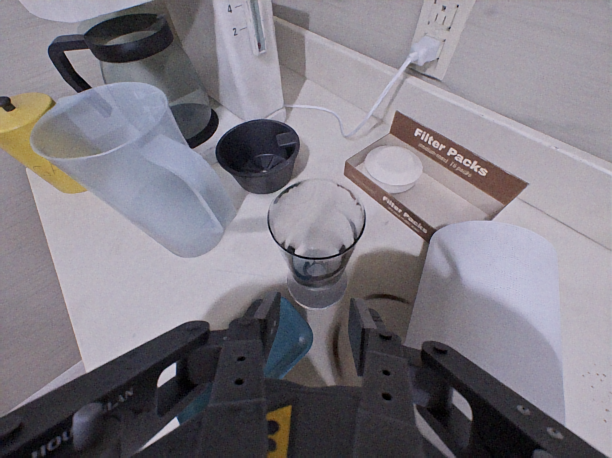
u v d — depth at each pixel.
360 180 0.382
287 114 0.512
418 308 0.230
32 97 0.347
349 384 0.255
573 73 0.282
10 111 0.328
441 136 0.348
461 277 0.211
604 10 0.243
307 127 0.486
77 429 0.053
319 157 0.439
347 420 0.058
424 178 0.400
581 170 0.298
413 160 0.372
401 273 0.317
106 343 0.285
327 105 0.524
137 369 0.069
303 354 0.257
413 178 0.361
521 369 0.163
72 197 0.409
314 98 0.540
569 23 0.264
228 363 0.066
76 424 0.053
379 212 0.370
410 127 0.380
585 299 0.291
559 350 0.180
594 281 0.302
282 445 0.051
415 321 0.224
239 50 0.344
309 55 0.535
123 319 0.299
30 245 0.588
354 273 0.319
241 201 0.391
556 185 0.326
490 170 0.320
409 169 0.362
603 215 0.306
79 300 0.313
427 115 0.407
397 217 0.360
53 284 0.688
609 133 0.287
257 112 0.429
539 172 0.332
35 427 0.050
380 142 0.419
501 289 0.193
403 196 0.382
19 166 0.487
